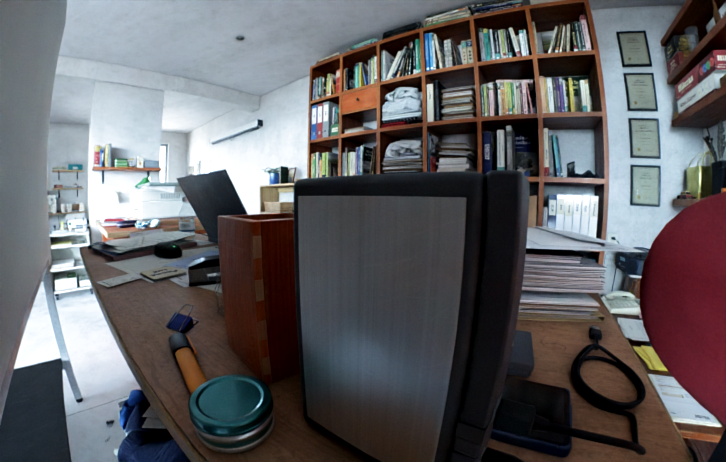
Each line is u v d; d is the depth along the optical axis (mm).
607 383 179
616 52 1310
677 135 1142
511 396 180
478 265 98
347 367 140
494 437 149
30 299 385
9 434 382
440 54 1833
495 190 91
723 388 177
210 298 414
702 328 226
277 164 3515
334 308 143
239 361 249
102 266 541
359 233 129
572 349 247
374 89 2177
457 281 101
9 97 251
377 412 130
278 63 2719
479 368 97
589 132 1527
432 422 110
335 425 151
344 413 145
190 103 3684
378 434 130
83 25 1399
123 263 582
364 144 2685
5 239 261
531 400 172
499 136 1650
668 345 285
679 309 270
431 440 110
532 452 132
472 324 100
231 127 4218
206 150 4845
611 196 1477
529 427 95
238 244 223
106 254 618
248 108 3634
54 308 779
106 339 1384
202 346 269
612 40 1308
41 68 451
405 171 2113
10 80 242
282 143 3431
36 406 516
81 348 1216
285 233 221
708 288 222
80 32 1465
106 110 2169
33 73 378
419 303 112
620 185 1432
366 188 125
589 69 1385
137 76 2344
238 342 249
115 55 1969
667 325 291
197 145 5118
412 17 1894
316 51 2498
